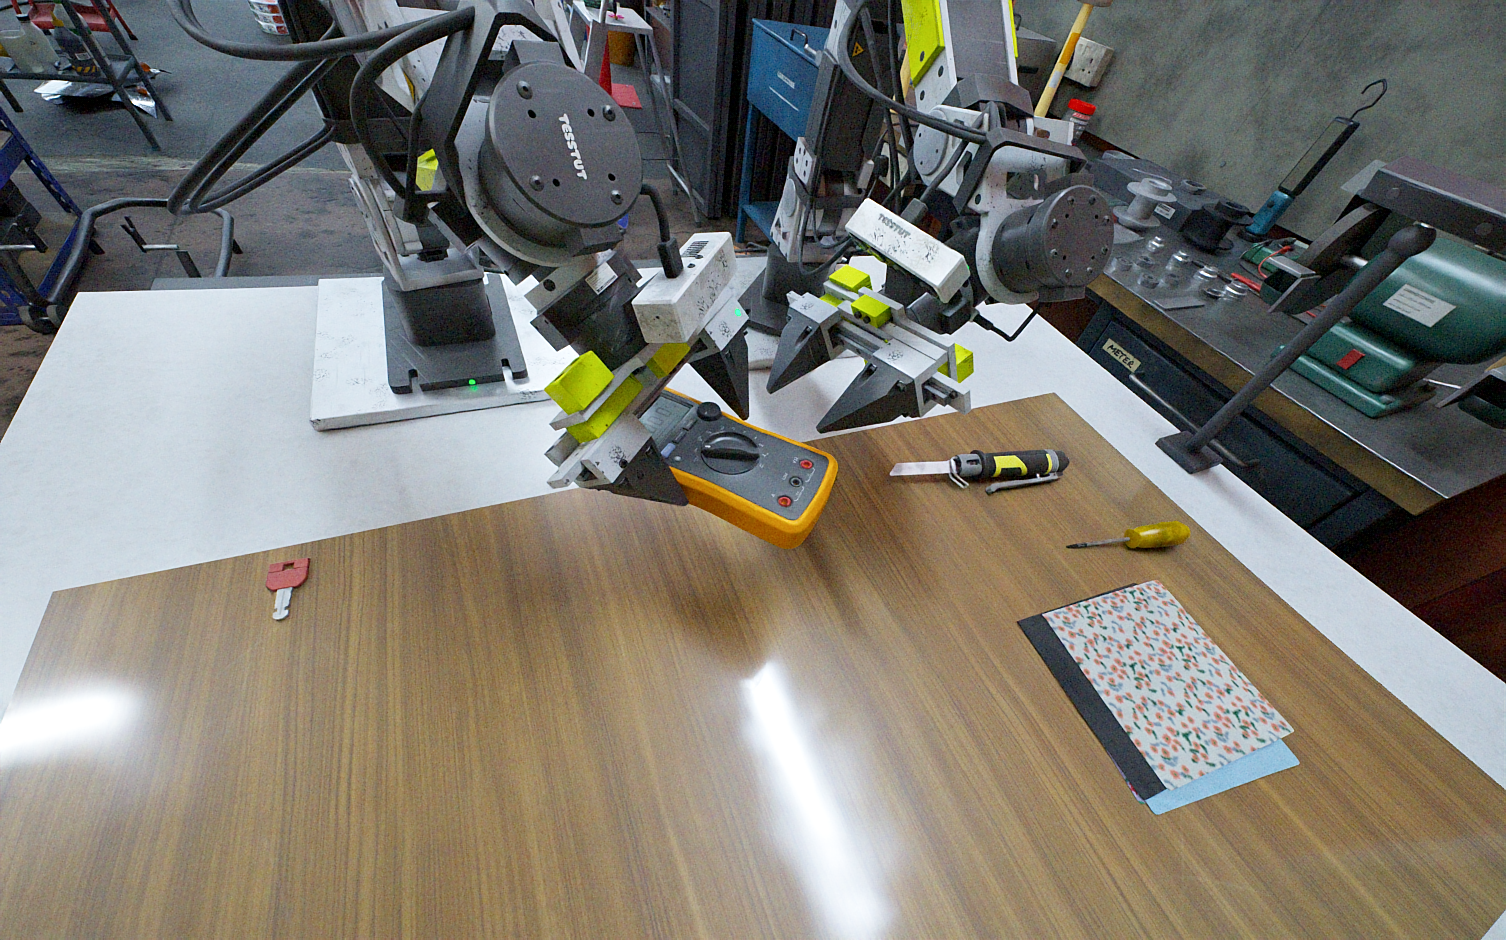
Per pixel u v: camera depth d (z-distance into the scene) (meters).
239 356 0.566
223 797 0.333
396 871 0.322
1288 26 1.245
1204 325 0.962
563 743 0.380
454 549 0.463
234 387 0.539
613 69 4.478
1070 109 1.584
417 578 0.441
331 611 0.413
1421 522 1.256
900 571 0.527
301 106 3.003
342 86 0.416
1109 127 1.605
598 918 0.323
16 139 1.791
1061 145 0.381
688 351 0.388
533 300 0.318
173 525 0.438
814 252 0.717
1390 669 0.550
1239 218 1.169
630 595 0.463
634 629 0.444
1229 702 0.487
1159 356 1.044
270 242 2.169
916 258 0.361
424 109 0.235
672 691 0.417
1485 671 0.569
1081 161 0.386
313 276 0.677
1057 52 1.693
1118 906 0.373
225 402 0.525
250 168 2.503
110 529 0.429
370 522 0.468
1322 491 0.874
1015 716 0.449
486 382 0.580
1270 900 0.392
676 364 0.348
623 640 0.436
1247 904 0.388
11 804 0.318
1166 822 0.414
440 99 0.229
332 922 0.305
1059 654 0.491
